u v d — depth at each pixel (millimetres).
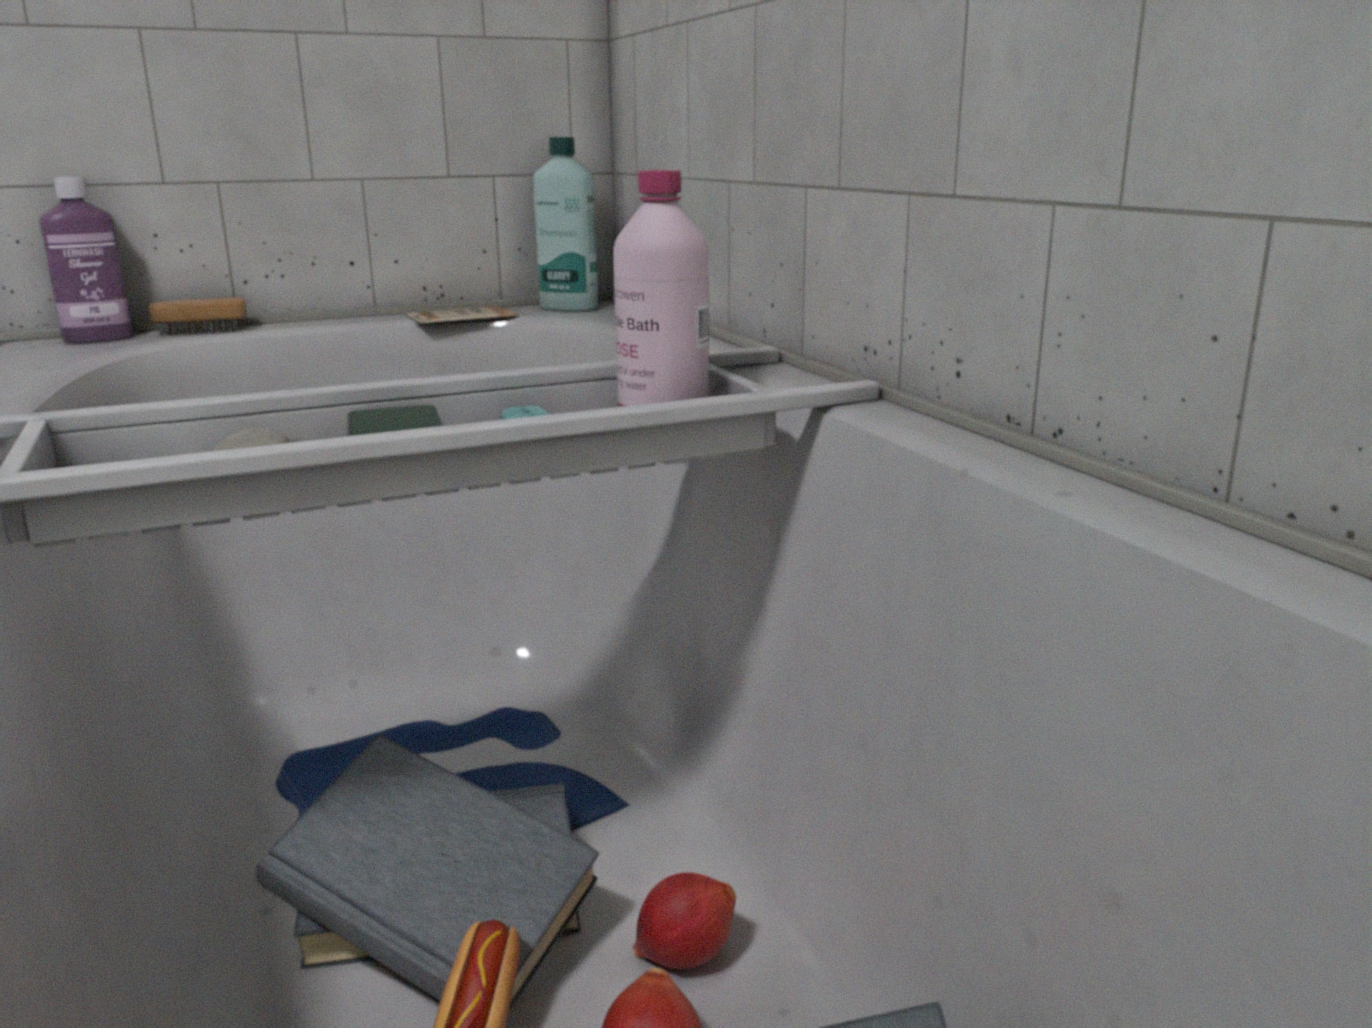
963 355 754
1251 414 548
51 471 626
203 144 1153
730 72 1016
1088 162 624
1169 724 538
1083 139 625
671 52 1131
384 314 1271
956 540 683
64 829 698
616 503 1194
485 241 1302
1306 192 504
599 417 745
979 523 661
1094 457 650
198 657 1116
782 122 940
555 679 1246
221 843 990
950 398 775
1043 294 673
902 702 755
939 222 758
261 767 1104
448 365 1241
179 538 1117
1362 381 492
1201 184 556
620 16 1247
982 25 690
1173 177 571
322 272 1238
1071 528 592
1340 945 463
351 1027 795
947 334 768
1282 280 521
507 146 1279
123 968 740
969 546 672
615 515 1198
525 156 1291
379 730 1172
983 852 683
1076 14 617
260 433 748
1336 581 490
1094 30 607
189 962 841
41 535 638
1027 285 685
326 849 843
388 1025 797
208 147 1156
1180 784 535
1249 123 526
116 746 888
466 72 1237
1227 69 533
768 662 936
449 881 830
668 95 1154
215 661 1135
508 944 767
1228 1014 519
